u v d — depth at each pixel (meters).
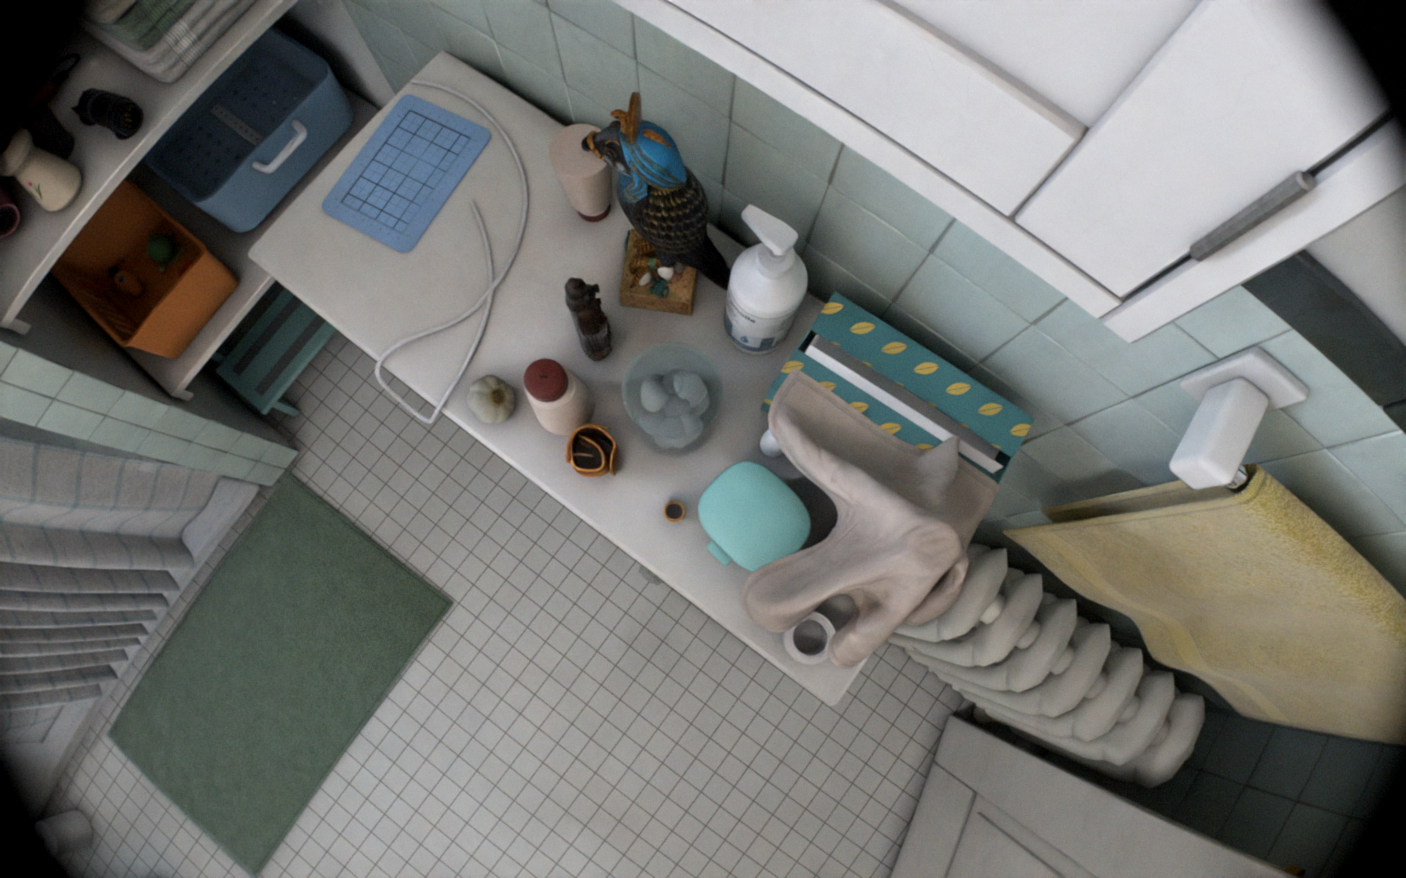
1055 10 0.180
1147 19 0.164
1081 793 0.915
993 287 0.564
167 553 1.248
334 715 1.412
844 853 1.397
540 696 1.441
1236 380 0.436
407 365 0.705
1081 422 0.646
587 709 1.439
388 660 1.438
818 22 0.234
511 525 1.508
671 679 1.456
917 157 0.266
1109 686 0.891
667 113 0.654
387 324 0.713
